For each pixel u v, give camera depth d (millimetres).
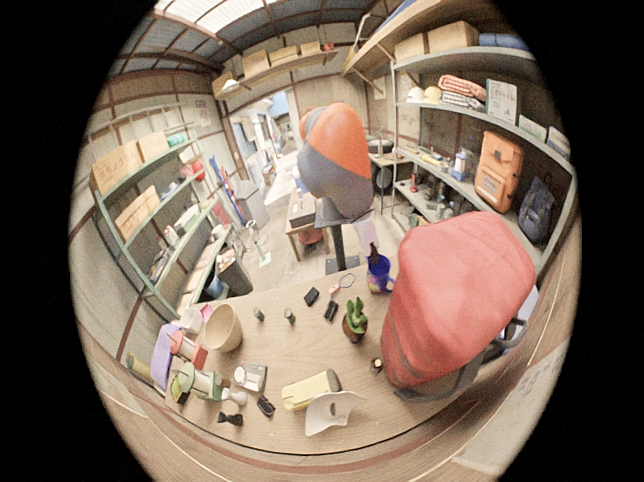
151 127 742
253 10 805
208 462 94
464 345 99
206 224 1946
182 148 1159
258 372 426
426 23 470
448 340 111
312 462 207
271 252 2213
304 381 342
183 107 1289
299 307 609
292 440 283
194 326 556
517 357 115
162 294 975
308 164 256
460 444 71
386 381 362
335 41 1955
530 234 305
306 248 2104
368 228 349
